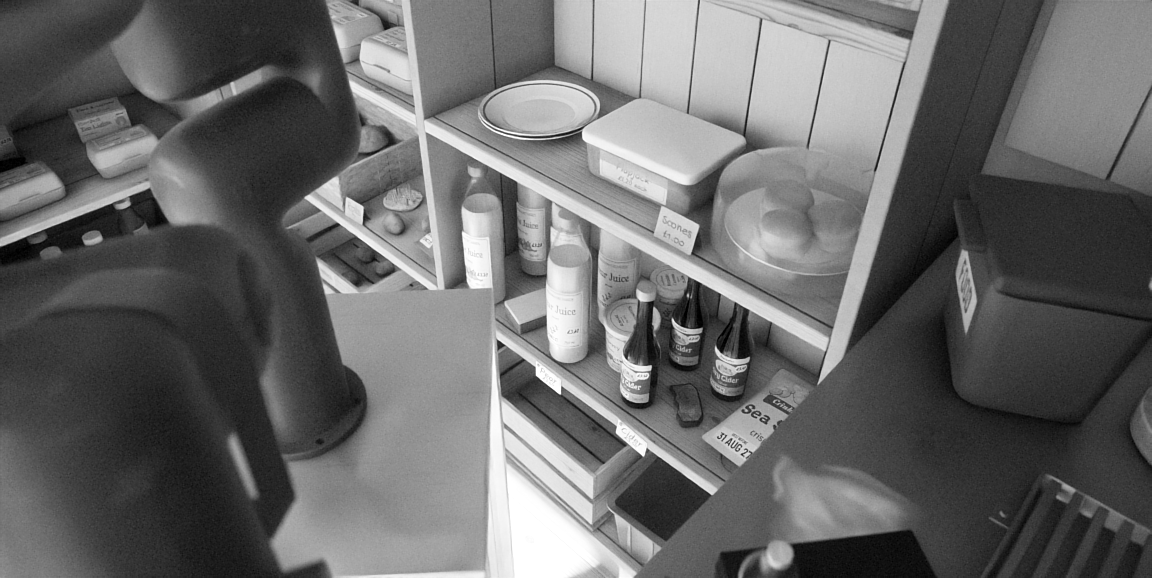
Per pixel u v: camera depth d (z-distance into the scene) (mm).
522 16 1346
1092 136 875
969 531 634
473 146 1215
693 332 1283
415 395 782
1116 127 854
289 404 692
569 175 1147
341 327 860
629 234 1041
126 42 502
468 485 697
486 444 734
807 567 564
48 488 202
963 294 755
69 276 275
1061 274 640
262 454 279
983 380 716
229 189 551
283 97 599
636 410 1274
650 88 1317
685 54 1232
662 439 1227
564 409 1760
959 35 684
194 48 511
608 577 1590
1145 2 786
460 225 1461
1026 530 610
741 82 1180
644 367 1213
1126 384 764
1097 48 834
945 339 815
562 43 1419
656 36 1257
